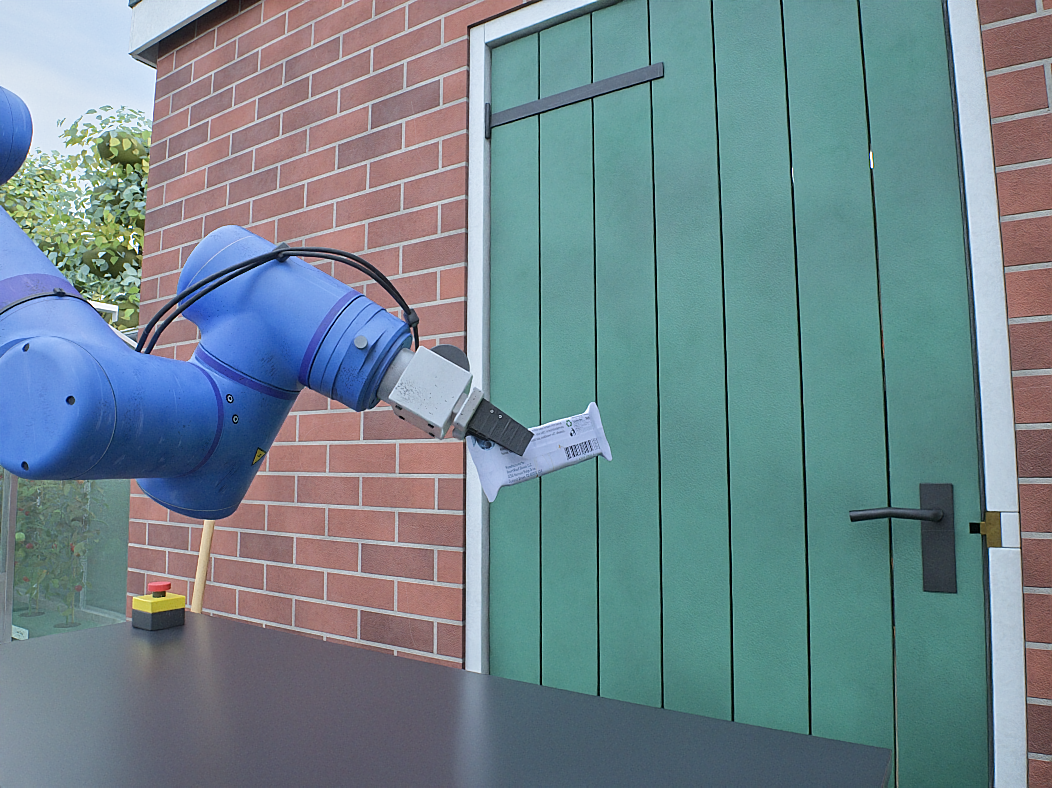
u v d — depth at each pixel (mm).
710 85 1248
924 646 1004
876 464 1059
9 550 3466
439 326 1501
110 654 1080
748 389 1172
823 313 1118
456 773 679
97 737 748
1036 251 945
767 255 1172
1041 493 921
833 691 1064
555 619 1330
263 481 1768
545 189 1419
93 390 450
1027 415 937
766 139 1188
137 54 2232
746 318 1183
